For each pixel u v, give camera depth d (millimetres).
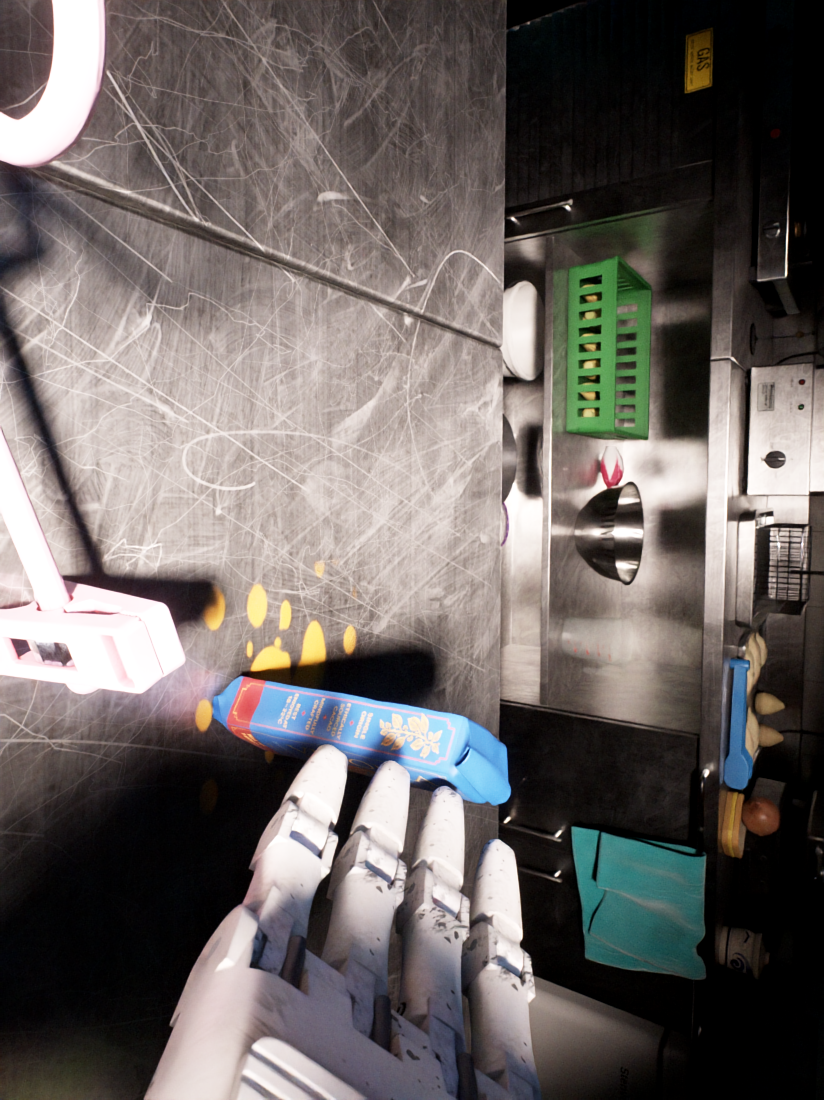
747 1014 2031
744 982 2031
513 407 2305
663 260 1783
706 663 1425
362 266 352
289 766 319
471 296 447
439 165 410
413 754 230
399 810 190
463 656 455
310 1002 116
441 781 226
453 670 444
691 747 1476
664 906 1428
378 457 369
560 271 1653
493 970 167
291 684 319
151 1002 261
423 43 391
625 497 1847
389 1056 118
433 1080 120
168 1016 268
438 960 156
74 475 229
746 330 1517
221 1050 99
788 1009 1973
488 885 193
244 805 297
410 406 393
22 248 212
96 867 240
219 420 278
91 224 231
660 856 1423
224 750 287
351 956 139
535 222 1601
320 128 322
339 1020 117
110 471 239
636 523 1876
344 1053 110
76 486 229
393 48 368
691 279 1941
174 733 265
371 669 370
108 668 177
